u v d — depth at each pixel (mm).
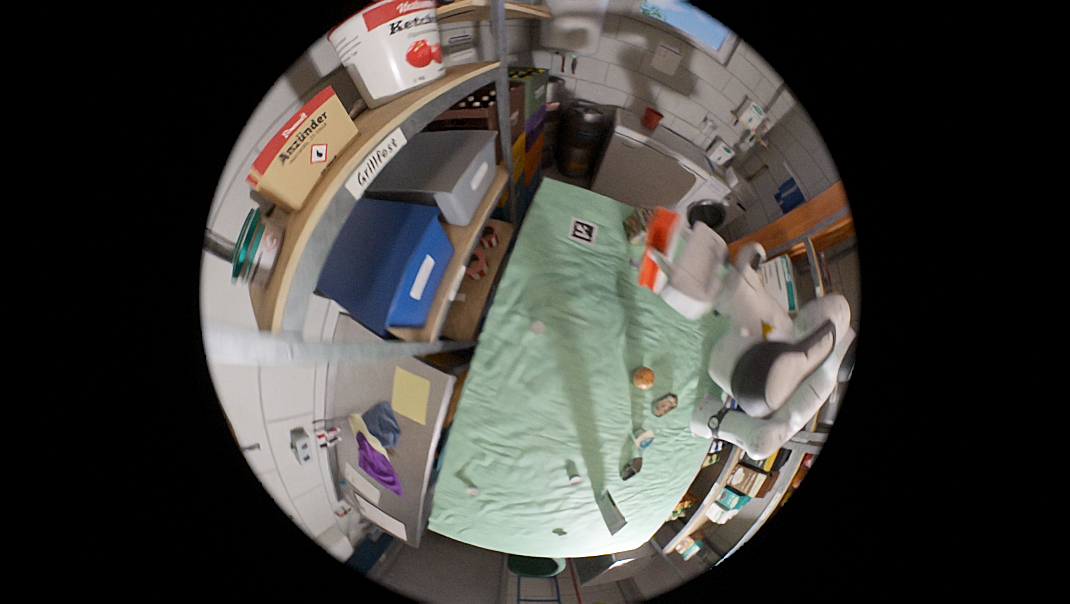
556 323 525
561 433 444
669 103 796
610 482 388
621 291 552
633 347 510
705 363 492
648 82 707
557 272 562
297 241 85
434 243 391
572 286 552
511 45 531
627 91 885
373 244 326
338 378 436
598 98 1068
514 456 421
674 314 537
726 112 503
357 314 287
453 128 510
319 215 102
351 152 114
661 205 1420
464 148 403
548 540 297
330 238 126
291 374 234
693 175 952
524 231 594
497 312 528
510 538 300
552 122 1235
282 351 73
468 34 274
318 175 97
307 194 93
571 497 374
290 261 81
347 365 455
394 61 85
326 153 92
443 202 411
